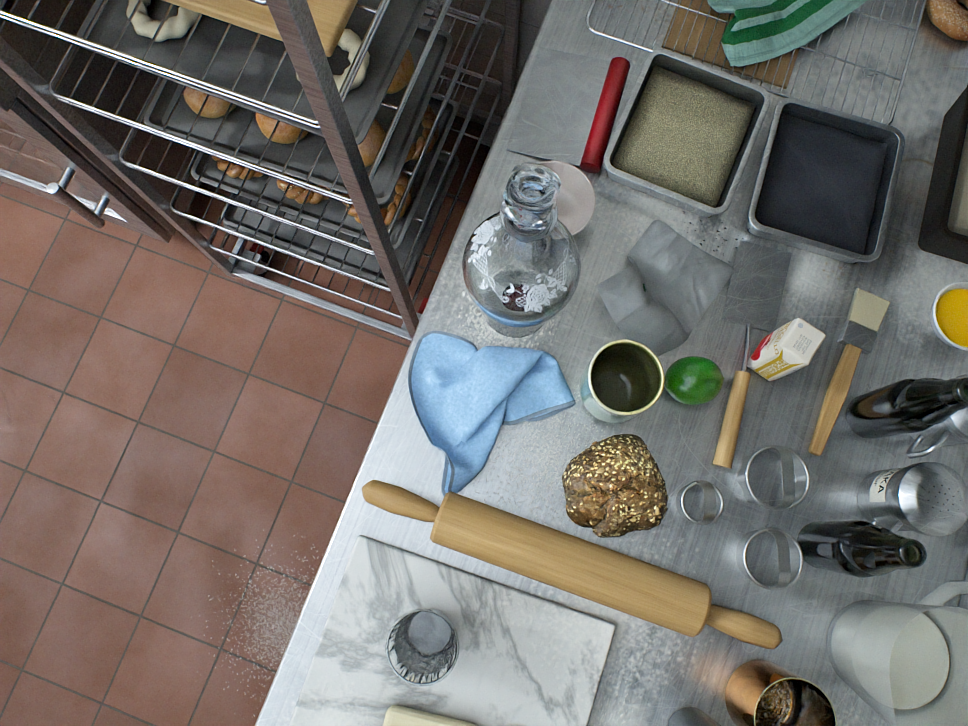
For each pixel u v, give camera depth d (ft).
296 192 4.275
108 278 5.957
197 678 5.364
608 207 2.954
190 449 5.690
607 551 2.556
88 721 5.301
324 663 2.559
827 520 2.717
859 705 2.592
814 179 2.892
